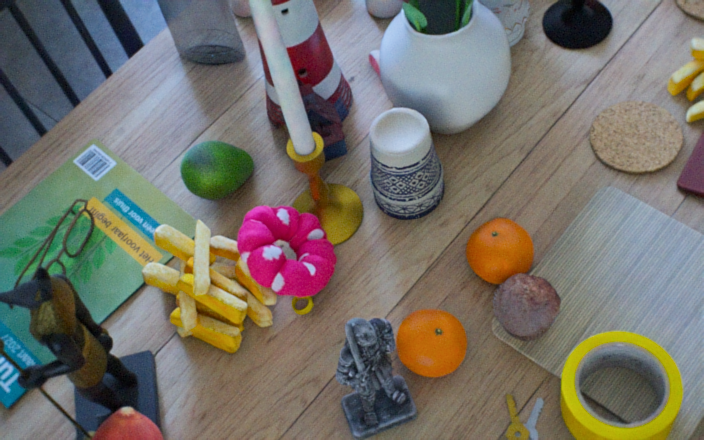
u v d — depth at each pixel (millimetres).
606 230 1038
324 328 1030
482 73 1035
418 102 1055
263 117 1195
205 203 1139
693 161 1065
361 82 1203
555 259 1029
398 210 1076
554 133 1120
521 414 949
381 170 1032
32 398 1036
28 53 2396
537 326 946
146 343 1051
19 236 1147
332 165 1142
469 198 1090
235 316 982
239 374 1016
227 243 1032
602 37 1179
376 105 1180
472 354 990
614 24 1194
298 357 1016
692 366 945
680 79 1106
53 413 1023
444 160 1122
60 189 1175
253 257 991
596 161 1092
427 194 1057
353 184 1123
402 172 1021
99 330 939
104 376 1015
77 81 2322
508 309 953
